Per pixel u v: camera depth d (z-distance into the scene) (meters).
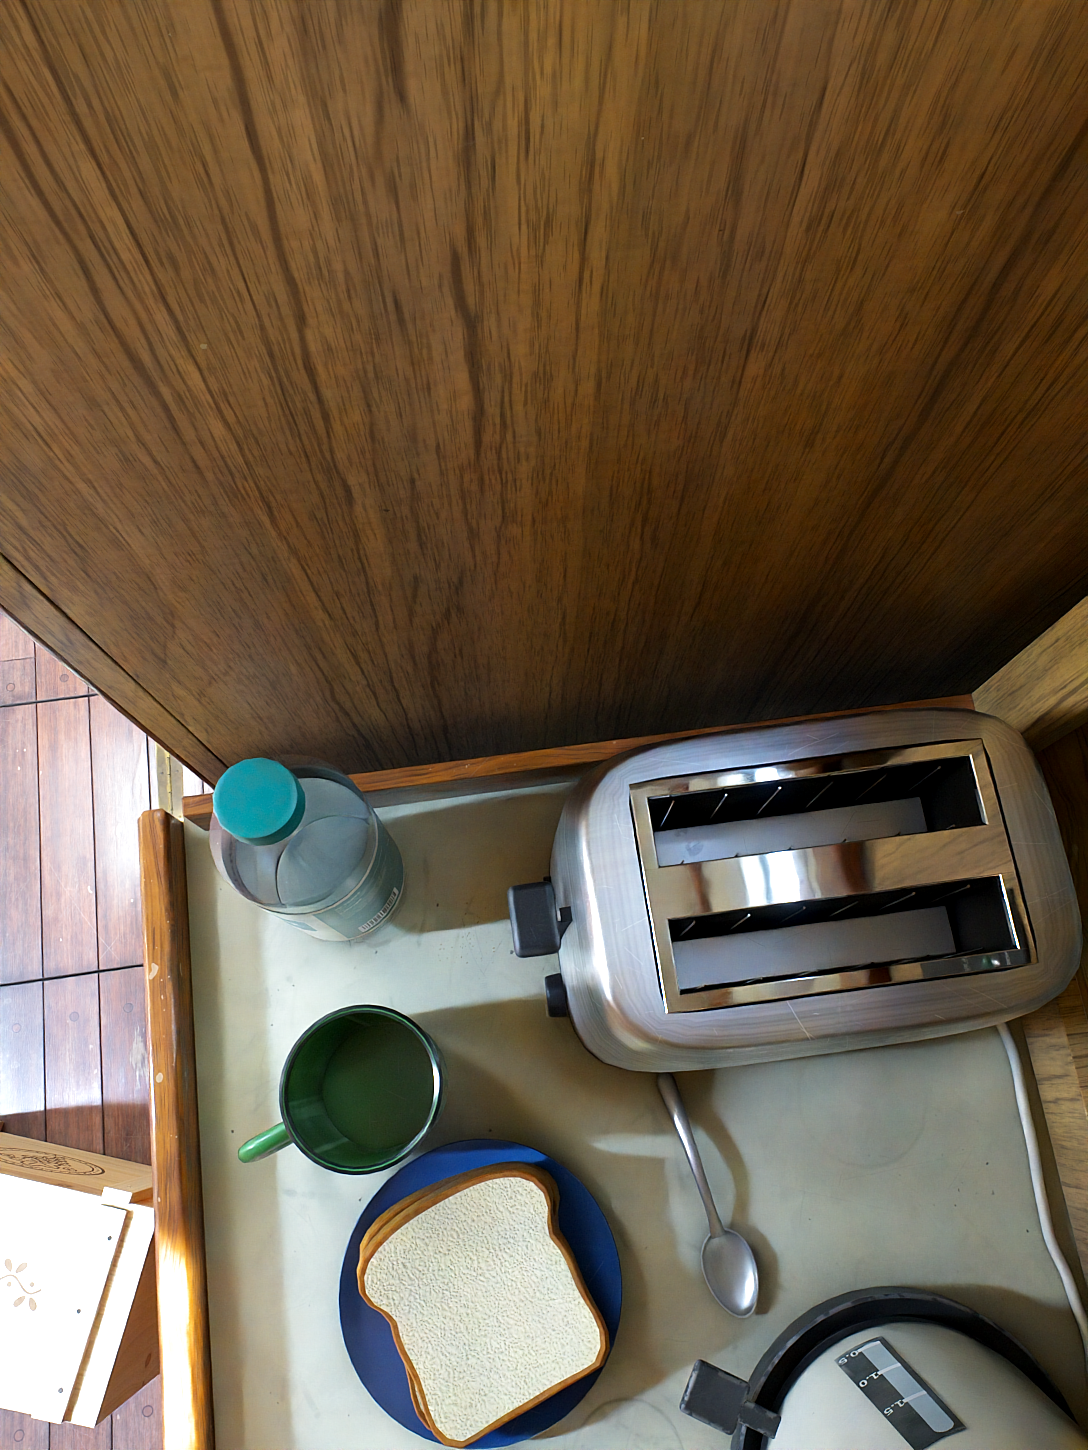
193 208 0.271
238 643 0.525
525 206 0.285
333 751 0.712
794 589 0.557
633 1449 0.627
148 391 0.336
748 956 0.580
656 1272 0.649
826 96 0.265
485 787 0.703
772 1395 0.619
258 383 0.339
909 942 0.583
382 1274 0.613
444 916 0.699
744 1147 0.667
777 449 0.421
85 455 0.363
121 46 0.228
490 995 0.687
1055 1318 0.647
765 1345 0.641
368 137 0.258
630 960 0.516
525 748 0.768
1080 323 0.370
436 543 0.455
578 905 0.535
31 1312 1.165
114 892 1.557
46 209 0.265
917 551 0.533
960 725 0.547
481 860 0.708
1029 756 0.544
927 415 0.413
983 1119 0.673
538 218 0.289
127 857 1.570
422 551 0.460
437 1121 0.660
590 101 0.257
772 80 0.258
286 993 0.686
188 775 1.600
